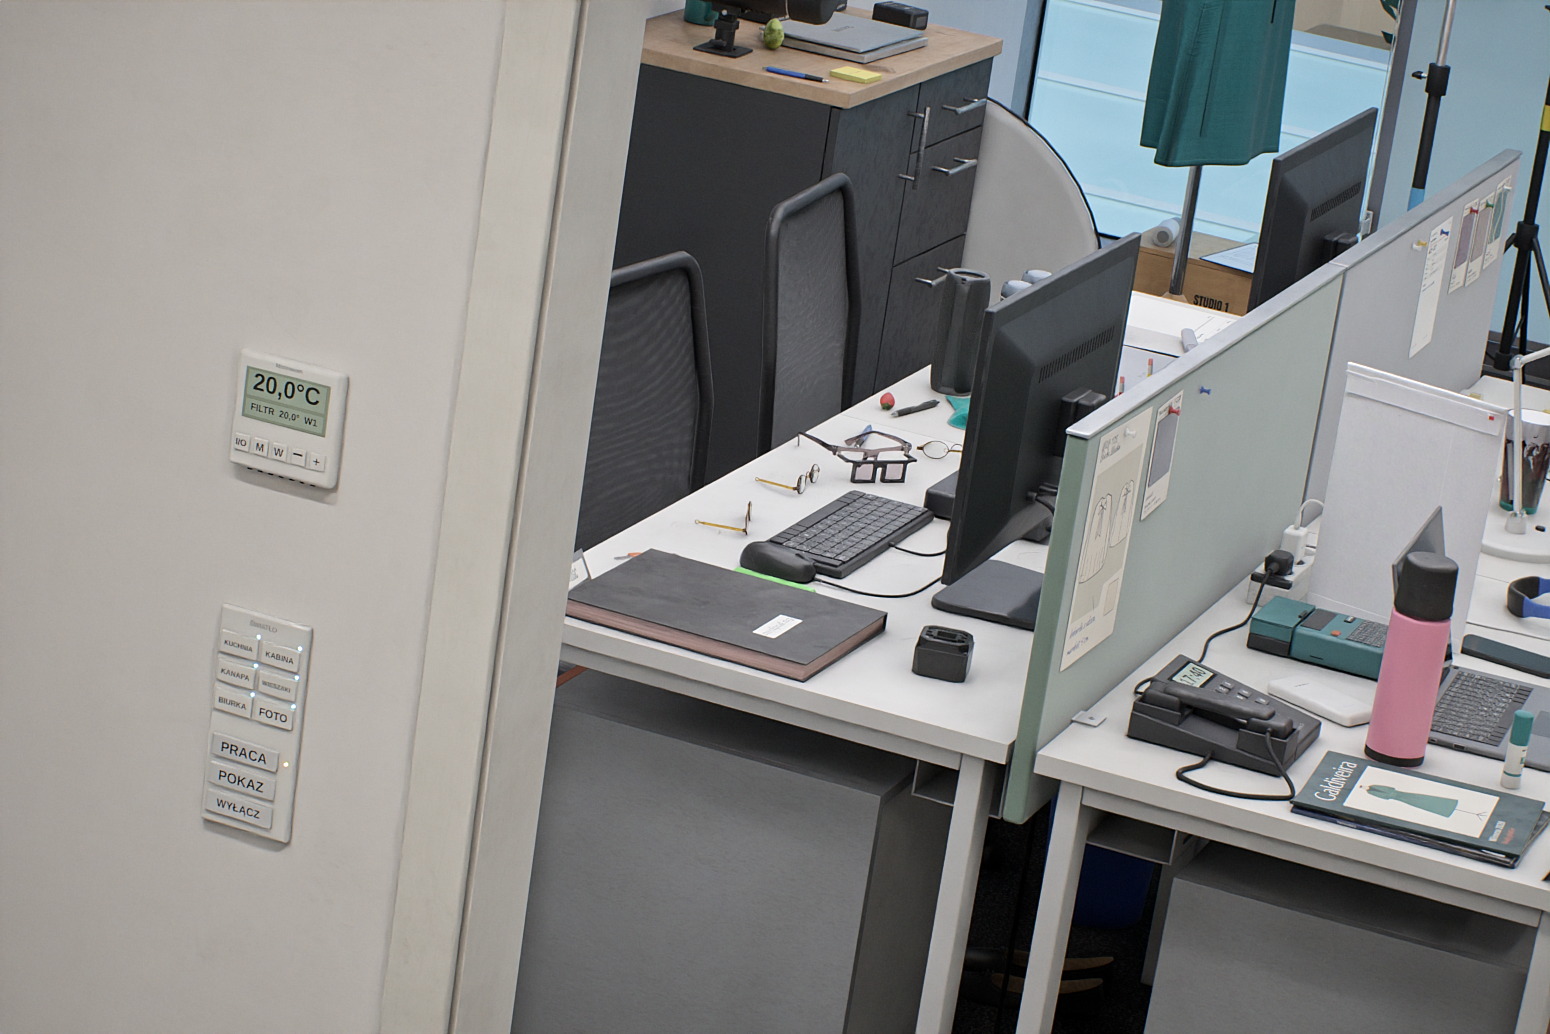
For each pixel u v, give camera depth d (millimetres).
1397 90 10366
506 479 3419
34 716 3666
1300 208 6526
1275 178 6433
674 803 5386
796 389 6778
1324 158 6671
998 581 5674
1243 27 9468
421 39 3377
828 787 5297
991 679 5325
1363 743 5289
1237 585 5859
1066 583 5045
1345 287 6077
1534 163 9857
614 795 5417
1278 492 5985
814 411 6893
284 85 3434
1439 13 10251
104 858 3671
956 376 6589
